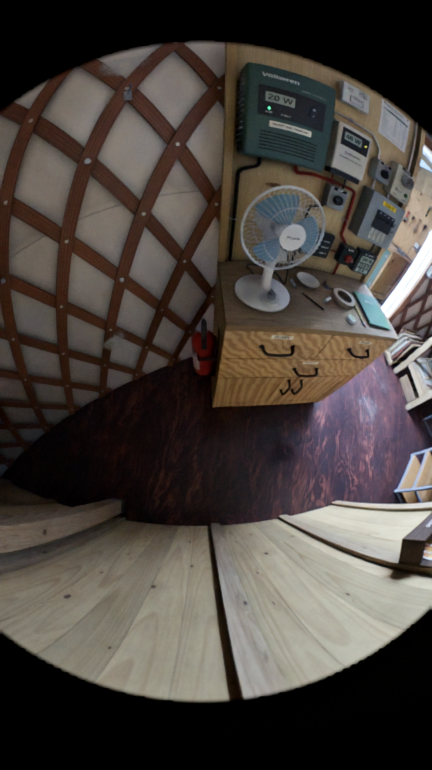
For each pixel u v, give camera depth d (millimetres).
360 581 179
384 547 265
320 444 1238
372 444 1194
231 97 163
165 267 841
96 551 484
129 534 754
